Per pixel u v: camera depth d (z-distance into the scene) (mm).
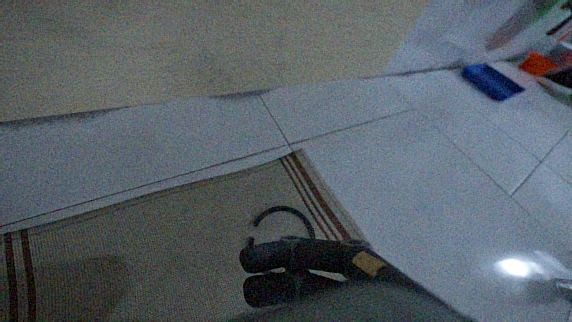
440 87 466
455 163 306
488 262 216
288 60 271
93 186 162
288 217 188
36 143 170
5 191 146
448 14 363
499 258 223
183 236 157
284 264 102
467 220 244
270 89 297
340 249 97
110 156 180
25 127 176
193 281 143
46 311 117
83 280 129
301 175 220
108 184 166
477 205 264
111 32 161
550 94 671
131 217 156
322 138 264
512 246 238
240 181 197
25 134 172
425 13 330
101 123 196
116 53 174
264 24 215
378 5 269
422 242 210
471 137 366
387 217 217
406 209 230
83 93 186
